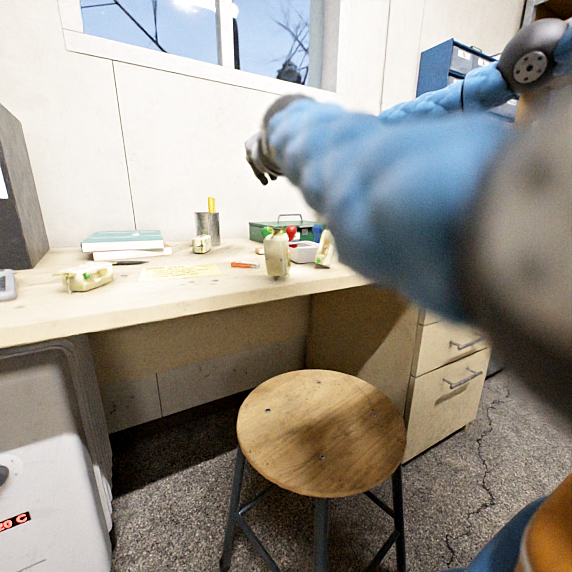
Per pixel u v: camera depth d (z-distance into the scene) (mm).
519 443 1140
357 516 868
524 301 50
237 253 800
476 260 63
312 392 659
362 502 908
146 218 943
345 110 210
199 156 974
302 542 800
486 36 1499
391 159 101
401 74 1296
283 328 1261
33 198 714
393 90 1297
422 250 86
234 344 1161
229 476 984
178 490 935
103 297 442
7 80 717
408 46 1277
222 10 960
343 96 1178
